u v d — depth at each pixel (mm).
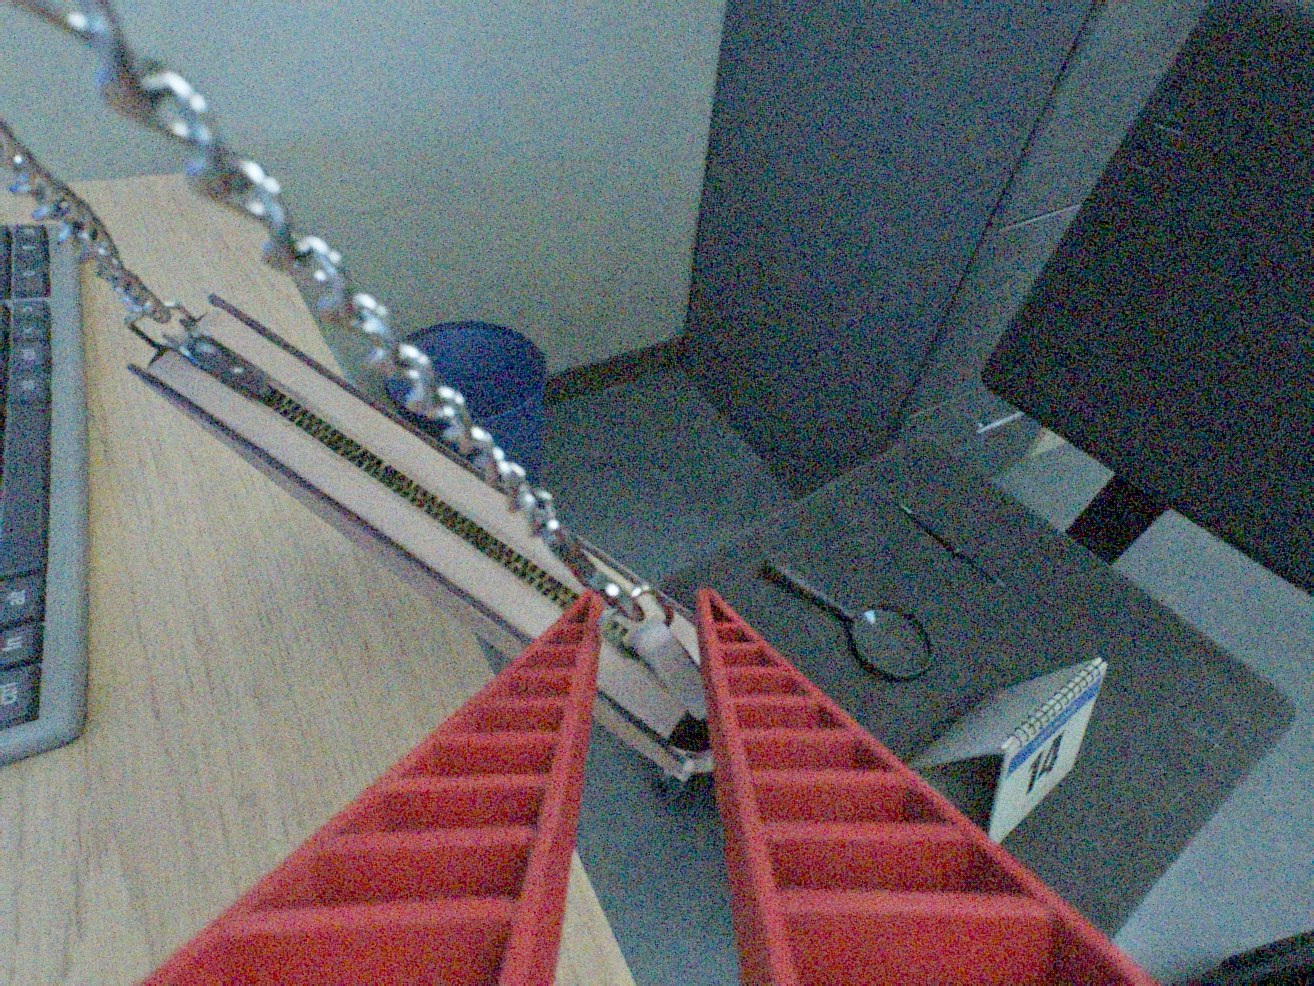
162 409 503
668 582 782
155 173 1013
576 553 122
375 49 1039
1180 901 1107
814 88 1132
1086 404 815
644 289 1568
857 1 1025
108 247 171
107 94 62
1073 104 863
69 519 425
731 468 1577
